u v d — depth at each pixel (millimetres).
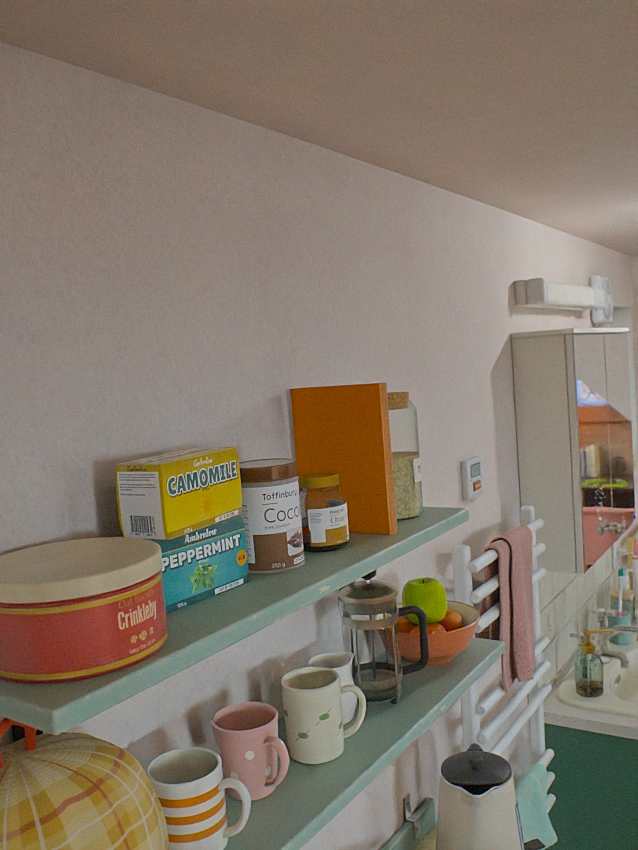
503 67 961
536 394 1954
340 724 1006
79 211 854
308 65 911
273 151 1156
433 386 1594
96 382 870
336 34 828
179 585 821
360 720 1016
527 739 2036
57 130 830
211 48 839
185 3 728
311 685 1054
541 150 1385
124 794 664
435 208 1623
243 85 959
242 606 815
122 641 658
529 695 1908
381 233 1426
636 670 2331
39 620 632
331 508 1021
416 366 1531
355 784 940
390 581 1425
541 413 1952
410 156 1366
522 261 2071
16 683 643
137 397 921
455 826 1272
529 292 1987
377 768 985
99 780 656
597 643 2333
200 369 1014
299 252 1206
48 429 815
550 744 2023
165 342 962
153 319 946
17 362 785
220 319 1049
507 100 1092
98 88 878
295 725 990
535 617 1879
